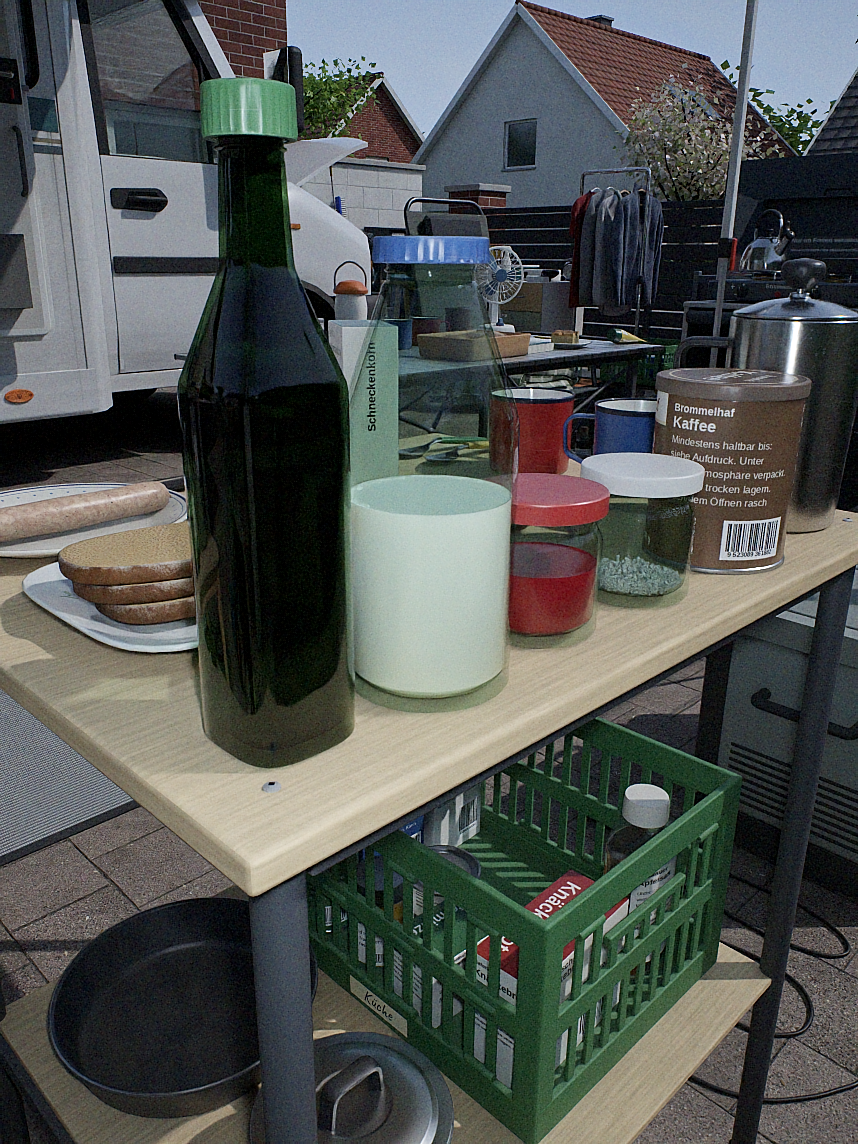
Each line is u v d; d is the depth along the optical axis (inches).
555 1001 27.59
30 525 26.13
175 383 170.46
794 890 34.58
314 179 338.22
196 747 16.00
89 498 27.34
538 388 37.69
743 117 93.89
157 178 157.44
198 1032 33.12
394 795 14.89
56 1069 31.74
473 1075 30.31
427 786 15.44
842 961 51.53
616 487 21.52
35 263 135.92
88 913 54.81
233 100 12.50
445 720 17.00
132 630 20.29
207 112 12.72
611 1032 31.70
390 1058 28.07
